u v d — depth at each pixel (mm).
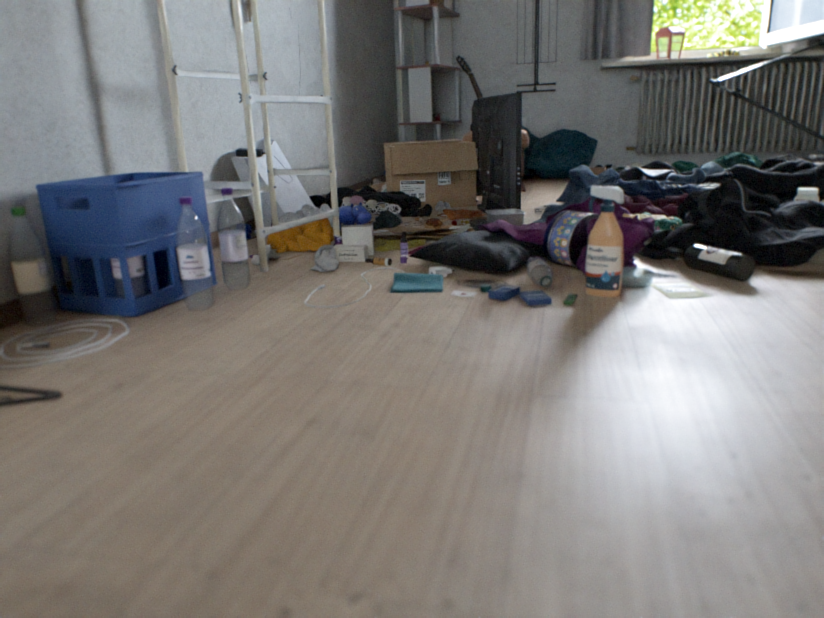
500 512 790
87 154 1896
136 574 705
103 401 1156
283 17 3141
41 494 867
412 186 3336
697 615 618
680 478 847
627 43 4566
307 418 1059
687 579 666
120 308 1658
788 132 4475
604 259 1652
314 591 669
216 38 2559
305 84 3426
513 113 2765
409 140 5301
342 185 4038
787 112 4536
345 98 4038
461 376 1205
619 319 1497
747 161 3958
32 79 1694
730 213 1984
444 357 1303
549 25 4801
